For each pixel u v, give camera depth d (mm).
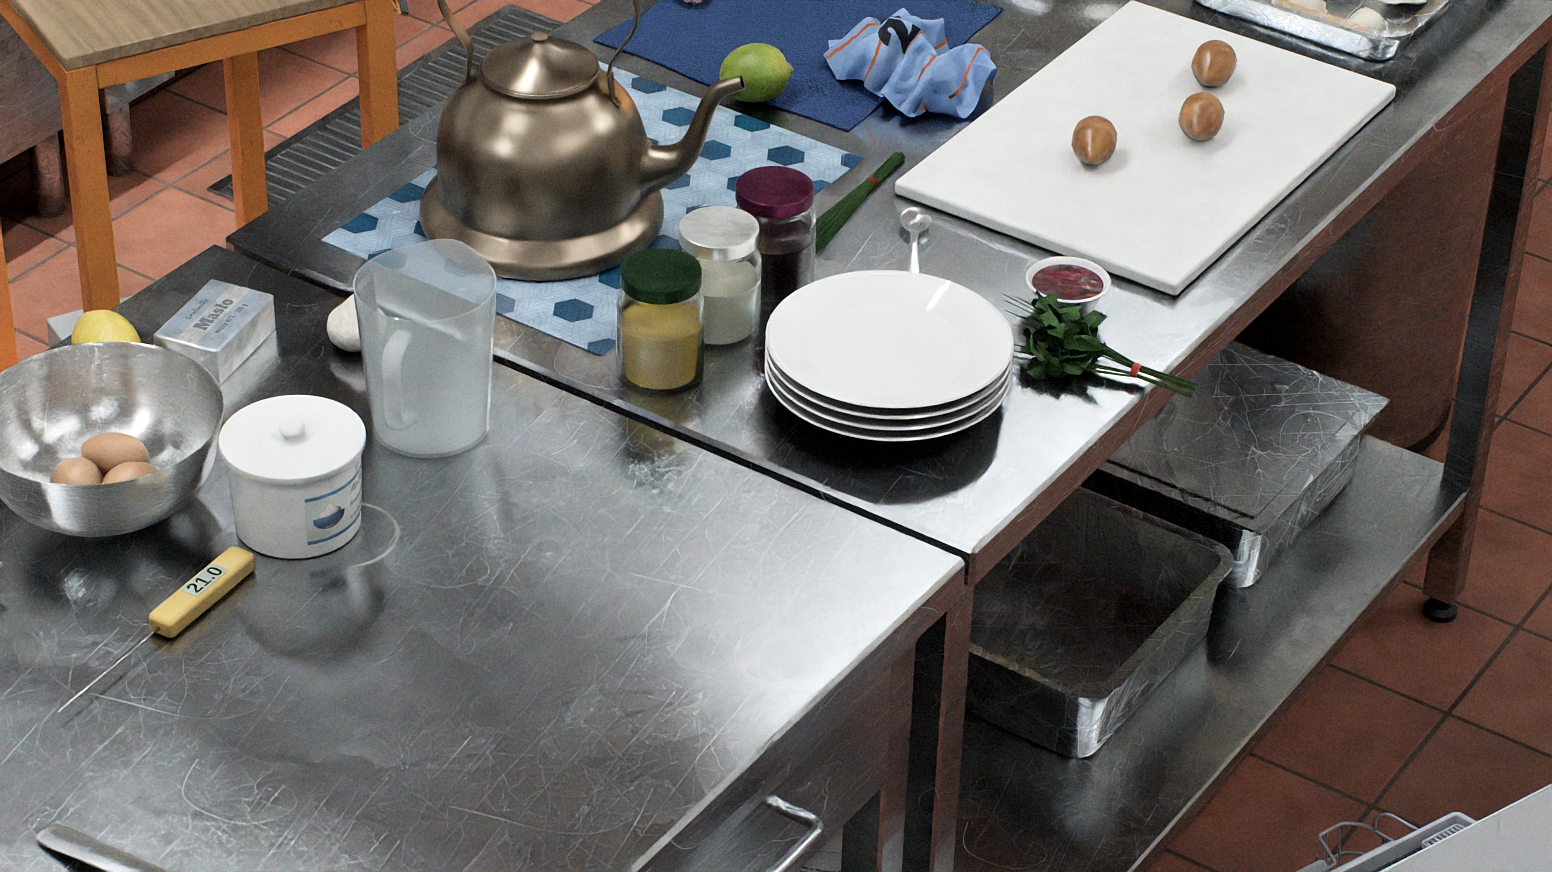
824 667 2566
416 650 2570
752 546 2689
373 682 2538
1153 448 3815
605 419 2827
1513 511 4258
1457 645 4033
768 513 2725
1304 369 3959
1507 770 3848
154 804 2419
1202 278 3033
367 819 2412
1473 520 3996
